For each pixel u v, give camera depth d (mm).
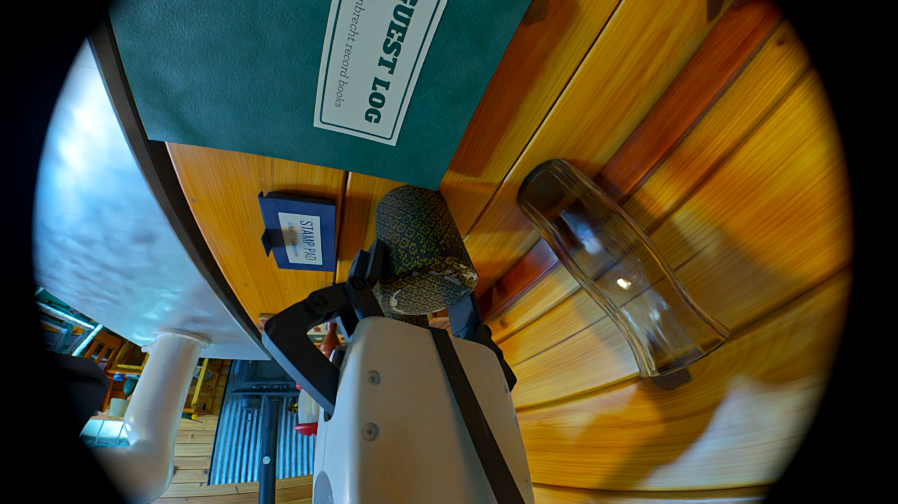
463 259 135
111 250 128
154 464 146
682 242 154
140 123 90
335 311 93
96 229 107
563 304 272
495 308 369
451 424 66
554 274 292
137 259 149
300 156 119
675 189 161
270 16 62
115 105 67
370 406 57
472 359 104
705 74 116
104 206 100
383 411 58
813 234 65
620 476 147
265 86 83
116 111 69
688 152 149
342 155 127
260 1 56
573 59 124
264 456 1263
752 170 102
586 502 164
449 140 140
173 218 146
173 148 94
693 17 97
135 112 84
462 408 71
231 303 286
